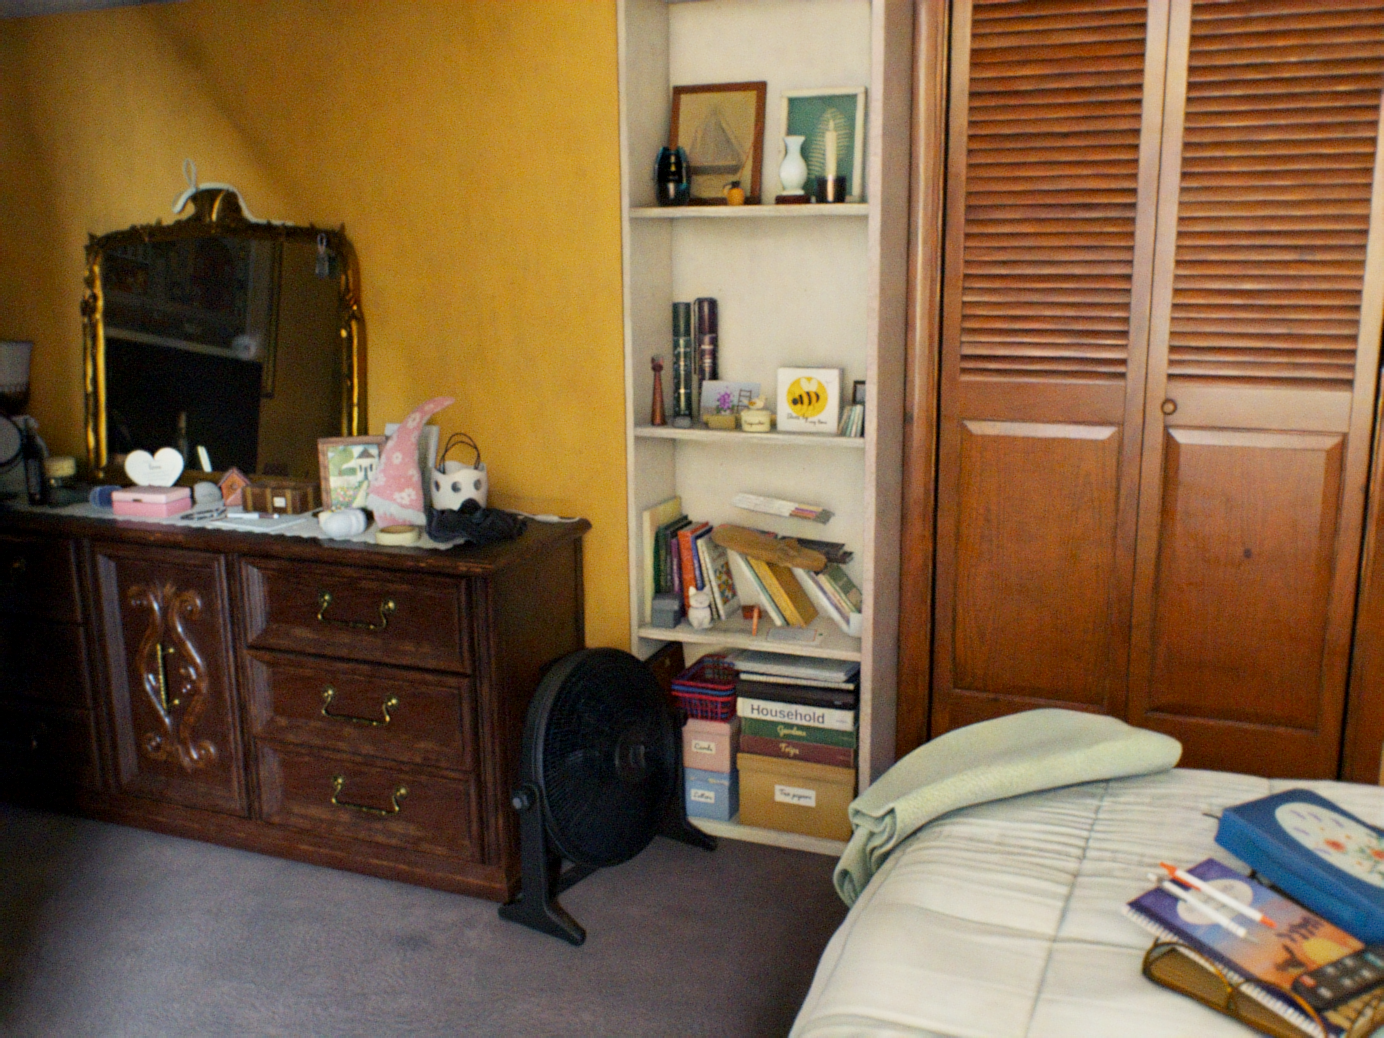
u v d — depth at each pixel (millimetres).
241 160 3378
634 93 2989
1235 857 1802
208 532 3083
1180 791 2023
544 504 3248
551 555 3060
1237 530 2926
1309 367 2813
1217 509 2933
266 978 2655
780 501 3146
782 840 3190
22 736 3476
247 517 3198
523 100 3048
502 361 3210
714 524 3366
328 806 3124
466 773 2916
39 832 3319
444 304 3239
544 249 3106
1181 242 2850
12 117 3635
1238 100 2759
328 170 3286
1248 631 2961
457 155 3142
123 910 2930
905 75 2901
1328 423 2812
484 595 2819
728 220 3186
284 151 3323
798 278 3150
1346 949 1502
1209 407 2895
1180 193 2837
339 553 2911
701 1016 2509
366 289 3315
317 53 3229
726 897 2954
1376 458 2759
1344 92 2687
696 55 3133
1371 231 2708
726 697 3178
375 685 2981
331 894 2989
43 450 3399
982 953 1569
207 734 3218
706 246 3221
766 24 3055
